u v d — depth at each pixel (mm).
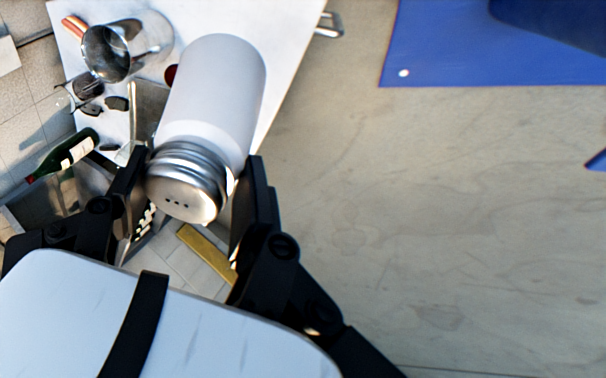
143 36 223
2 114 645
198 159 56
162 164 67
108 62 322
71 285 54
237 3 114
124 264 1244
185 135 64
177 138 67
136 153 87
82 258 60
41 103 683
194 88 63
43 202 1038
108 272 52
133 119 474
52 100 695
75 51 487
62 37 483
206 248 1064
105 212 76
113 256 83
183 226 1230
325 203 349
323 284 389
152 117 415
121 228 81
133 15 230
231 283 854
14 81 589
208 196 53
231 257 53
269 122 170
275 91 138
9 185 856
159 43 235
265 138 560
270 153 564
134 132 504
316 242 419
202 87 59
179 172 59
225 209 1017
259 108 51
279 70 118
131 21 223
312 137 336
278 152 519
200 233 1155
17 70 569
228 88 52
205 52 62
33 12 465
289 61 100
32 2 442
